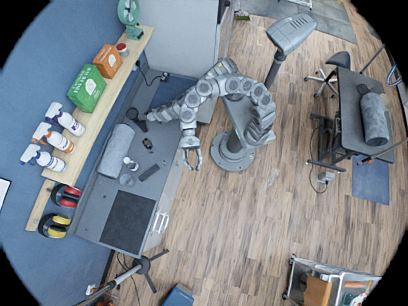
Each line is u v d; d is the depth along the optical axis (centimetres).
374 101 147.3
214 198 213.2
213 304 177.2
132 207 124.1
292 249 194.4
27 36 57.4
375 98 147.6
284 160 228.4
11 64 55.5
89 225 120.2
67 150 84.3
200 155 87.8
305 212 207.5
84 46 89.9
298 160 228.4
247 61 282.0
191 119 84.5
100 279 173.5
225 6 113.4
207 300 178.6
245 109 151.6
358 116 162.8
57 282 109.0
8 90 58.2
